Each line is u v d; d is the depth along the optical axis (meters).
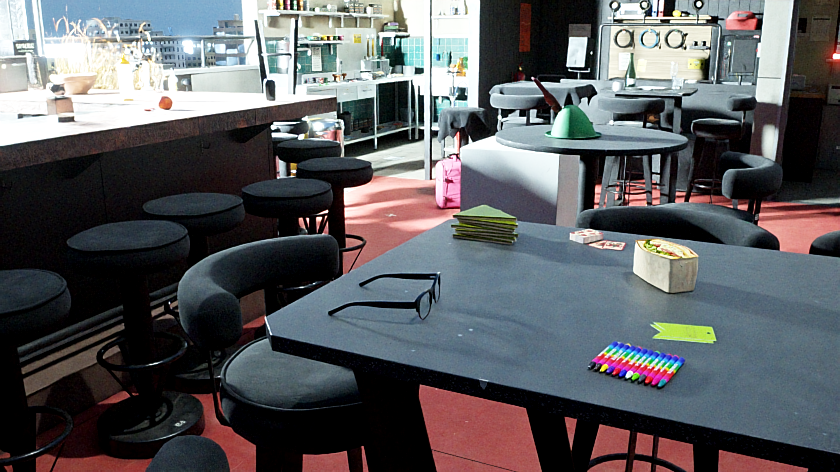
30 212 2.809
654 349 0.970
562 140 2.930
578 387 0.867
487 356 0.954
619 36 9.243
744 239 1.675
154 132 2.986
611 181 5.957
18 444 2.006
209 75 7.330
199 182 3.651
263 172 4.106
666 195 5.783
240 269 1.511
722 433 0.767
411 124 10.487
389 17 10.484
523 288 1.210
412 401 1.062
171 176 3.472
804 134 7.185
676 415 0.799
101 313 3.010
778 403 0.820
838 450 0.722
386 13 10.392
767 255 1.382
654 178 7.398
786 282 1.228
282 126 5.654
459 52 10.297
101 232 2.475
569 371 0.909
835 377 0.880
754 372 0.898
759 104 6.295
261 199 3.088
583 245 1.457
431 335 1.022
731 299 1.151
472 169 3.781
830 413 0.795
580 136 2.970
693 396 0.840
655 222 1.873
